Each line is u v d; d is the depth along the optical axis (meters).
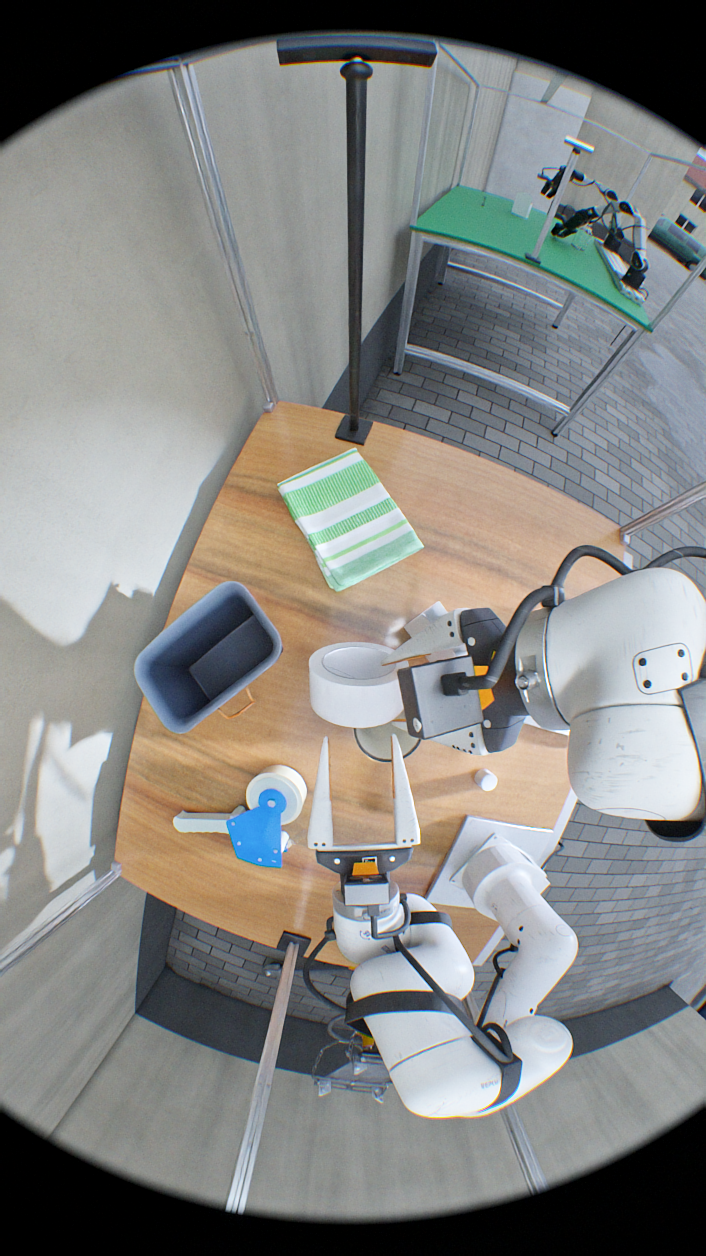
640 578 0.121
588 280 0.622
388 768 0.542
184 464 0.515
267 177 0.198
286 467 0.599
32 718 0.336
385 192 0.457
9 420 0.178
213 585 0.576
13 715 0.297
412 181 0.499
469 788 0.536
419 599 0.571
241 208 0.229
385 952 0.266
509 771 0.539
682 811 0.079
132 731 0.632
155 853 0.521
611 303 0.611
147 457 0.418
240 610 0.513
